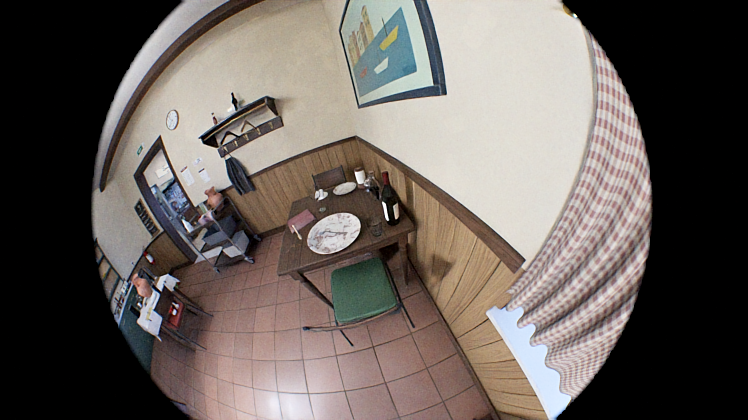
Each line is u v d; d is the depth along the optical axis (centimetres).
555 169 14.7
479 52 17.5
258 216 205.2
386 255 159.1
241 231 192.8
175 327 48.3
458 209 45.6
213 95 101.0
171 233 155.8
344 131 182.8
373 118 100.6
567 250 11.3
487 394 33.2
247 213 196.8
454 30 18.2
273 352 85.8
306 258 77.5
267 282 152.7
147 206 102.8
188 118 97.1
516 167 23.2
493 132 25.6
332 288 91.2
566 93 7.2
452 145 40.7
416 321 99.7
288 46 105.5
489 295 40.1
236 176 162.2
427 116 46.0
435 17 19.0
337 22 75.5
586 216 8.1
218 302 127.3
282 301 130.9
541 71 9.1
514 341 24.6
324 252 76.5
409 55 35.7
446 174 49.0
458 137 36.9
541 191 18.8
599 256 5.4
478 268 44.7
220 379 45.6
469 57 20.4
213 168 146.8
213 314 111.2
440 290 84.0
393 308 44.5
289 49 108.3
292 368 75.5
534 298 19.4
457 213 46.7
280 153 172.8
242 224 202.3
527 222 23.5
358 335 98.6
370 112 101.5
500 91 19.0
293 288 143.2
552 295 13.6
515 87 15.6
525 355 19.0
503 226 30.9
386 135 89.9
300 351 88.8
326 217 101.2
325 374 73.1
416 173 68.3
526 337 23.4
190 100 86.3
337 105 163.3
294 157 179.4
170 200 223.9
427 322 96.8
